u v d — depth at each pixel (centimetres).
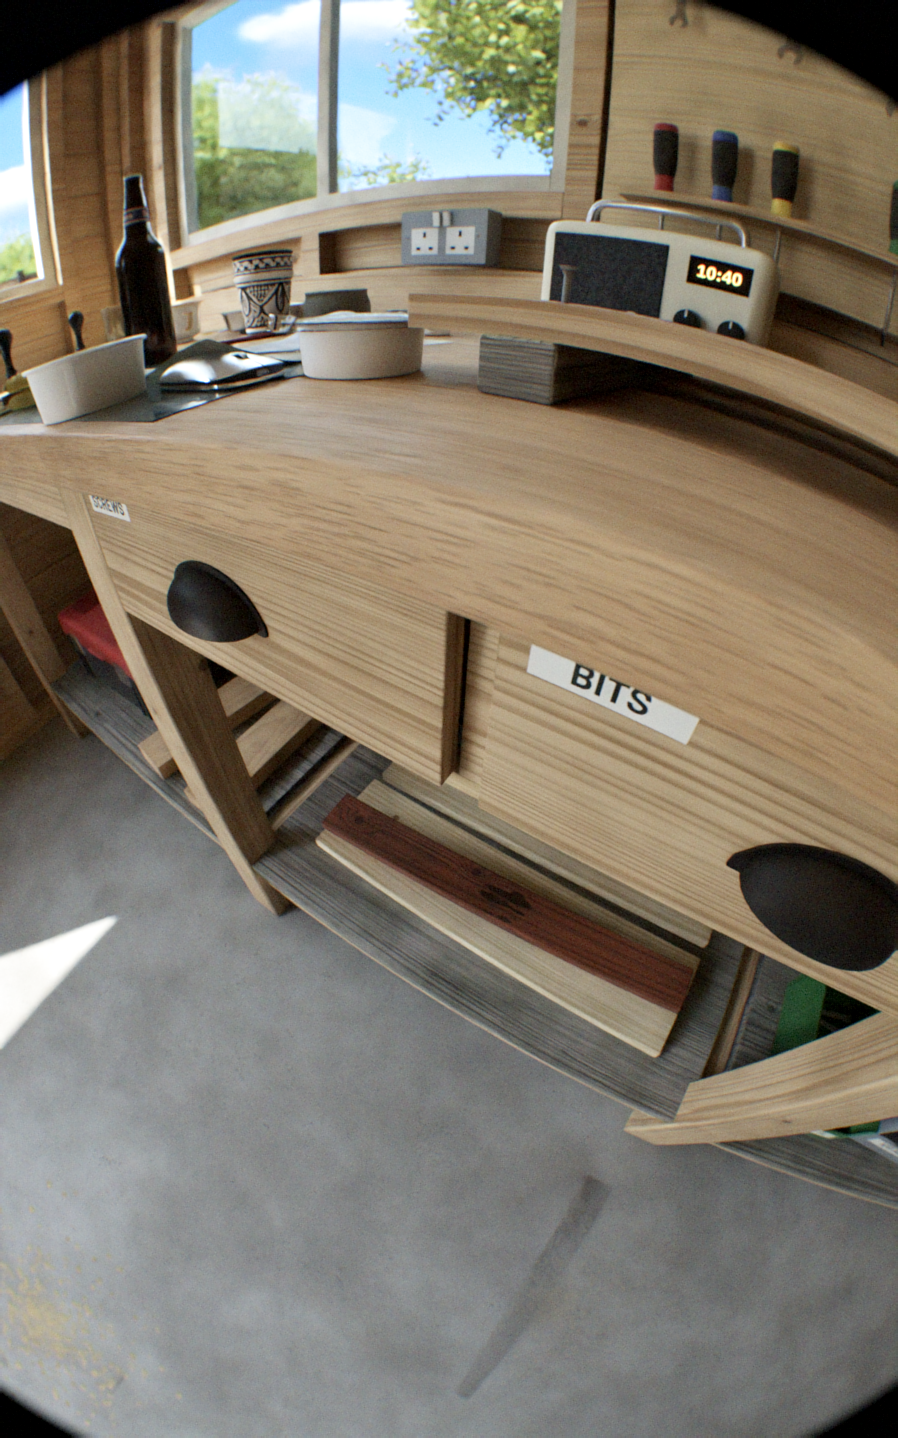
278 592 27.0
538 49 256.0
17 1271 40.3
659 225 38.6
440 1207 62.4
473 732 28.1
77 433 22.5
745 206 33.1
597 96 30.2
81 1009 78.3
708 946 72.8
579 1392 38.2
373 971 89.8
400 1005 85.8
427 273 58.8
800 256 34.0
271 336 53.3
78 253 70.3
